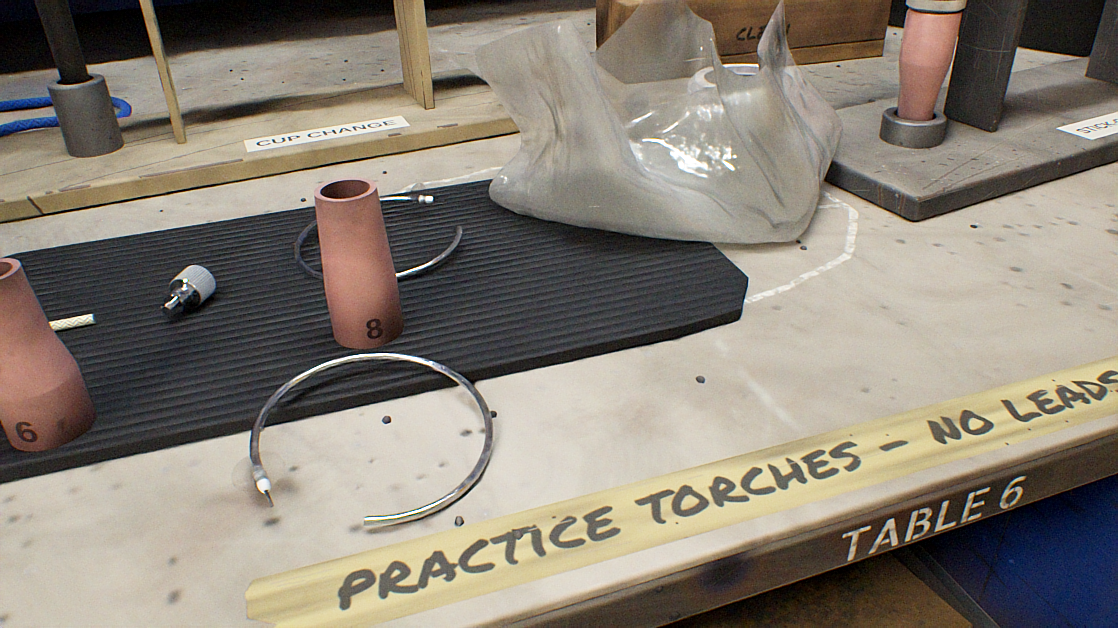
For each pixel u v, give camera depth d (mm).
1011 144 332
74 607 160
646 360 227
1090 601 1014
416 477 190
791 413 206
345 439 202
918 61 317
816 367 222
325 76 486
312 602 159
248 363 224
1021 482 195
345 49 541
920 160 320
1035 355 223
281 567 168
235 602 161
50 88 337
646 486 184
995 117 340
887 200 302
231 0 702
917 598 1052
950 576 1254
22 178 333
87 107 342
